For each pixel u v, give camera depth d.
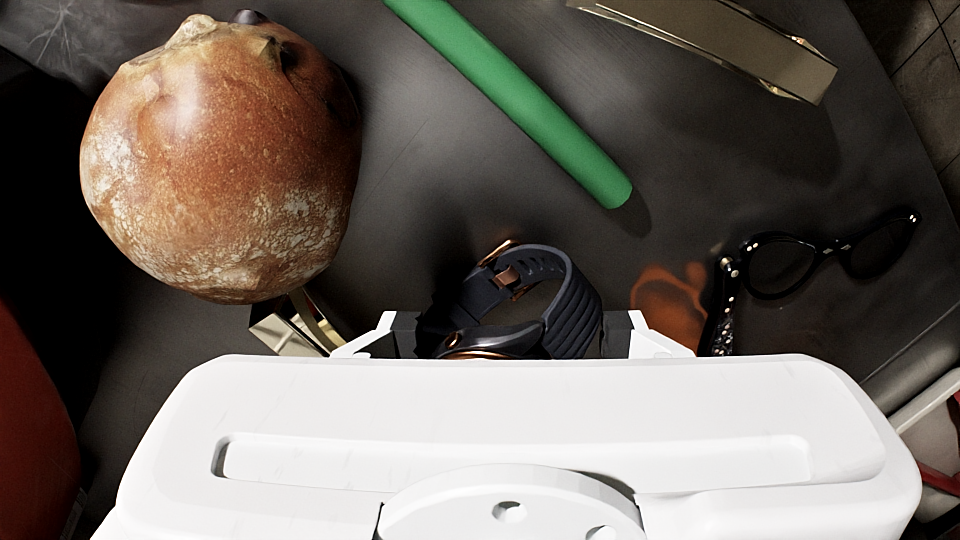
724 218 0.226
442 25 0.146
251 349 0.255
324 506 0.104
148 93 0.135
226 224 0.144
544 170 0.207
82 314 0.197
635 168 0.209
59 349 0.179
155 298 0.232
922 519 0.449
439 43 0.151
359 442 0.123
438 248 0.227
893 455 0.097
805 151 0.207
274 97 0.141
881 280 0.256
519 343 0.175
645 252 0.235
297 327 0.209
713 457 0.116
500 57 0.157
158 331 0.245
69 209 0.200
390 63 0.178
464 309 0.236
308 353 0.215
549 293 0.245
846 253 0.236
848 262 0.239
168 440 0.121
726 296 0.239
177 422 0.128
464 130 0.195
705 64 0.183
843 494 0.087
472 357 0.177
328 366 0.152
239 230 0.146
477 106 0.190
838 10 0.169
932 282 0.261
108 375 0.262
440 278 0.236
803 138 0.203
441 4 0.144
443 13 0.145
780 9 0.170
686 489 0.108
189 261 0.149
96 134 0.138
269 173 0.144
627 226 0.226
